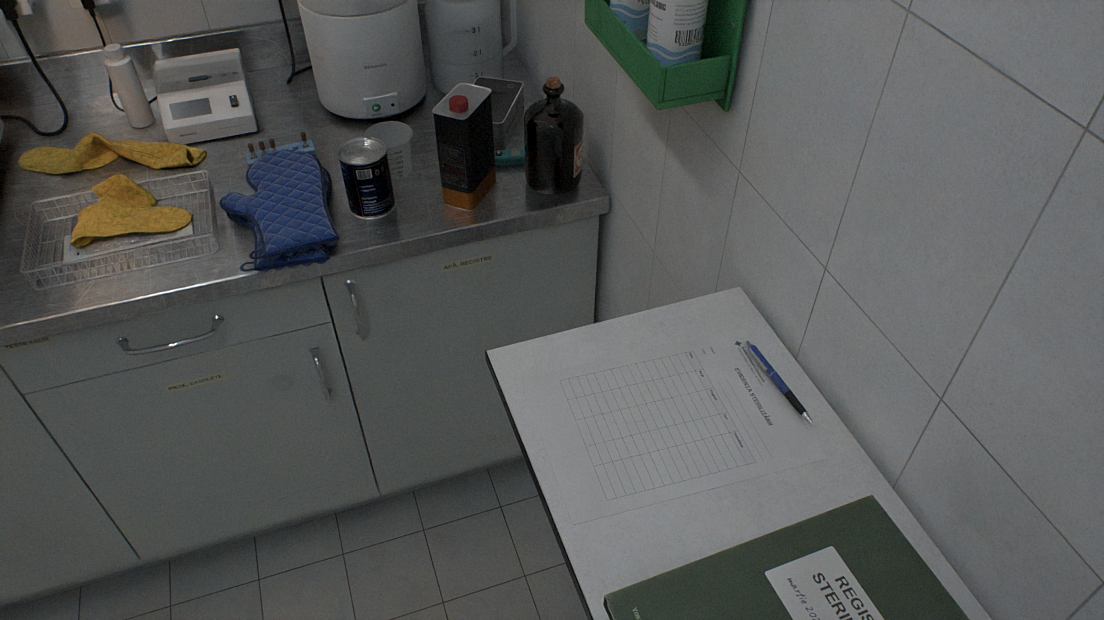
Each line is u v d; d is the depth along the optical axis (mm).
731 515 853
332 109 1683
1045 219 622
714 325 1050
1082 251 598
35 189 1531
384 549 1989
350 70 1596
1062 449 658
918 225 757
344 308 1528
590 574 807
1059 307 628
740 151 1036
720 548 826
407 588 1917
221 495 1773
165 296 1335
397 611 1878
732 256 1125
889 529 817
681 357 1010
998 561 761
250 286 1378
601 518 851
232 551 1987
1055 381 649
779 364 1002
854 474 889
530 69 1847
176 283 1345
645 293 1484
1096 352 606
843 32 793
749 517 852
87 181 1548
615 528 843
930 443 815
